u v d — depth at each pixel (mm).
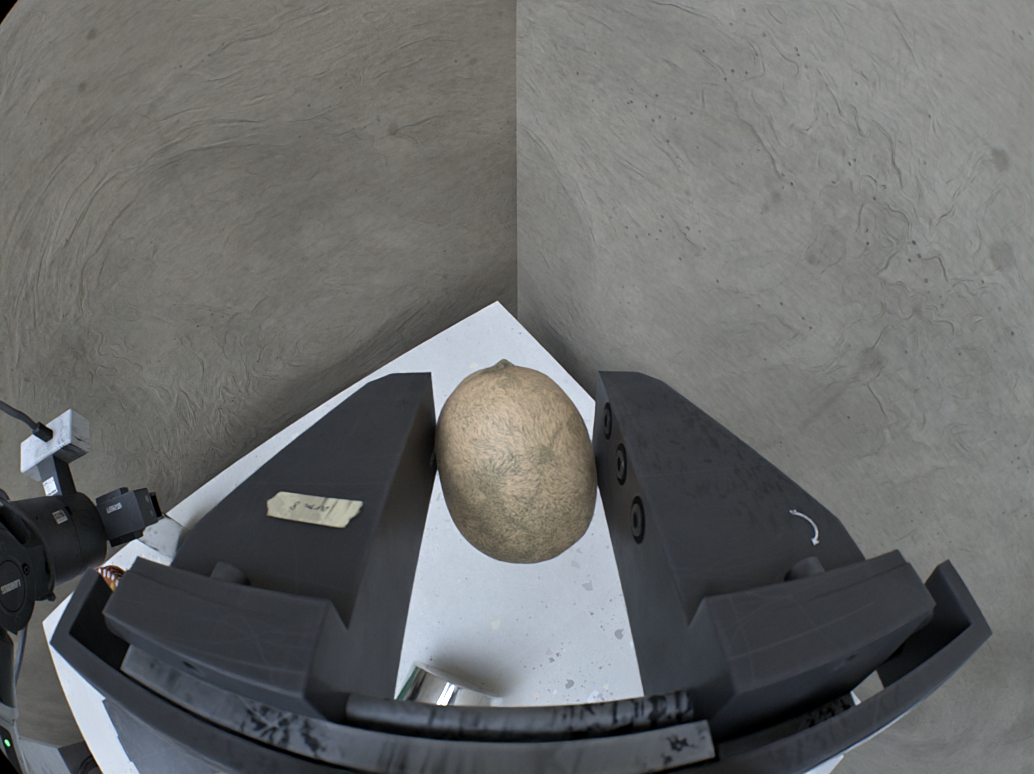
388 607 61
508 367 103
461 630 305
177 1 97
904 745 228
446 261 437
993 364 118
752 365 292
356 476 70
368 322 426
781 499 64
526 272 506
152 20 94
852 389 221
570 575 330
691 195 256
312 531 58
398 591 68
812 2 103
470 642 300
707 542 57
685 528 60
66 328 179
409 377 104
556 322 513
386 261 385
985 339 120
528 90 314
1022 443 106
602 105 266
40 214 112
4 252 93
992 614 128
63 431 154
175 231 220
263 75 187
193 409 332
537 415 91
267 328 342
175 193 201
